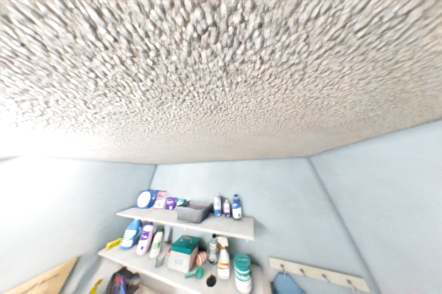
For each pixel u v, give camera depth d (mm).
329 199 722
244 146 500
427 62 117
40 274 599
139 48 99
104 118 223
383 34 92
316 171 818
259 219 788
